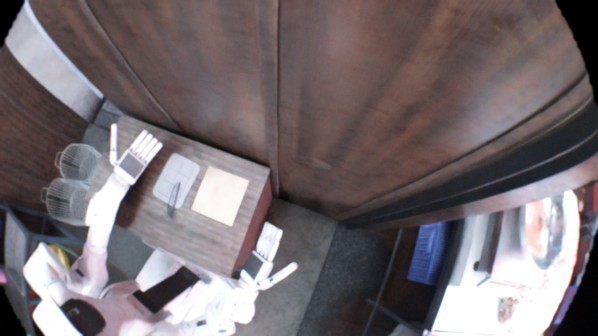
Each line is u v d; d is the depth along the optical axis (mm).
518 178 403
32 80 1121
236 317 673
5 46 617
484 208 666
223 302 667
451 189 581
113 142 739
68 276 630
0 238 925
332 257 1771
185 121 909
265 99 548
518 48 200
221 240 948
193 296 1209
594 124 144
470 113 348
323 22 307
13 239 1039
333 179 947
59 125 1571
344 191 1050
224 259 932
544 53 176
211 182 995
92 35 487
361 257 1776
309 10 295
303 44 360
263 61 422
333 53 357
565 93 191
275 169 1076
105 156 1003
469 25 216
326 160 788
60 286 460
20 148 1180
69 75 1483
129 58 563
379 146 579
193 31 403
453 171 532
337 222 1832
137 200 967
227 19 354
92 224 738
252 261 732
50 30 486
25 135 1210
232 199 983
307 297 1701
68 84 1509
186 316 1323
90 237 740
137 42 480
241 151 1025
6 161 1035
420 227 1823
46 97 1332
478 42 230
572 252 718
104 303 594
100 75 738
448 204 665
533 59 196
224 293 682
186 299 1214
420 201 736
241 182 1000
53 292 427
